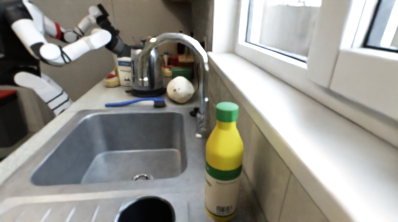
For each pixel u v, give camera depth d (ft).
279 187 0.980
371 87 0.781
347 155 0.721
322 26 1.037
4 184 1.433
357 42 0.934
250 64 2.185
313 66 1.112
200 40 4.224
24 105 7.302
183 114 2.571
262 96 1.265
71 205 1.318
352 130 0.891
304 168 0.682
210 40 2.939
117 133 2.668
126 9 6.452
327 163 0.678
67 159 2.019
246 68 1.997
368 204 0.528
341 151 0.743
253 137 1.311
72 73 7.541
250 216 1.261
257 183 1.260
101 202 1.345
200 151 1.856
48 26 4.540
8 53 3.663
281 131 0.868
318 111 1.072
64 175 1.949
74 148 2.160
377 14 0.876
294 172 0.743
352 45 0.940
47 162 1.730
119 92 3.291
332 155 0.719
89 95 3.133
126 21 6.588
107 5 6.312
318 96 1.183
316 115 1.025
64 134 2.068
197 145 1.943
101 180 2.262
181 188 1.450
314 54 1.102
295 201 0.846
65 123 2.297
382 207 0.520
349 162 0.685
